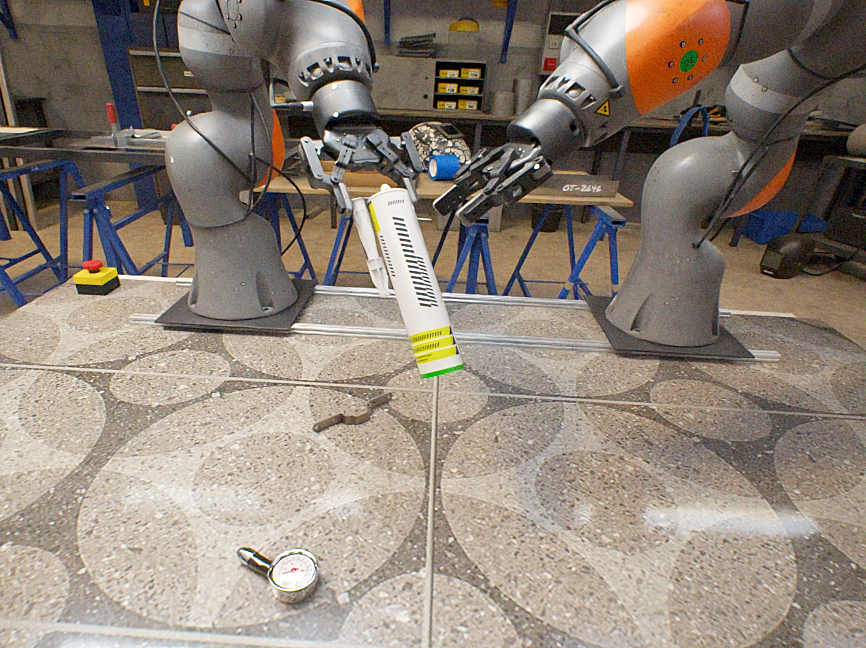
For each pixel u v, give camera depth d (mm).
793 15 582
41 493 694
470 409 907
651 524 693
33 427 813
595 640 548
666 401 956
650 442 848
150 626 540
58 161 2357
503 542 656
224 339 1092
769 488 764
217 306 1109
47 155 1955
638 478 771
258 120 1002
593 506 717
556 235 4209
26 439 788
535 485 748
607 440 847
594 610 579
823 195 4478
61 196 2514
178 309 1154
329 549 635
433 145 2235
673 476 778
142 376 954
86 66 4038
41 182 4206
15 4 3832
